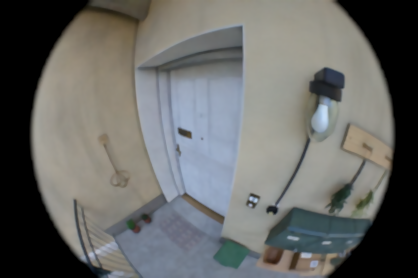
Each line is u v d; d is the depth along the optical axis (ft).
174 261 2.646
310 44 0.599
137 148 4.026
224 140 3.487
